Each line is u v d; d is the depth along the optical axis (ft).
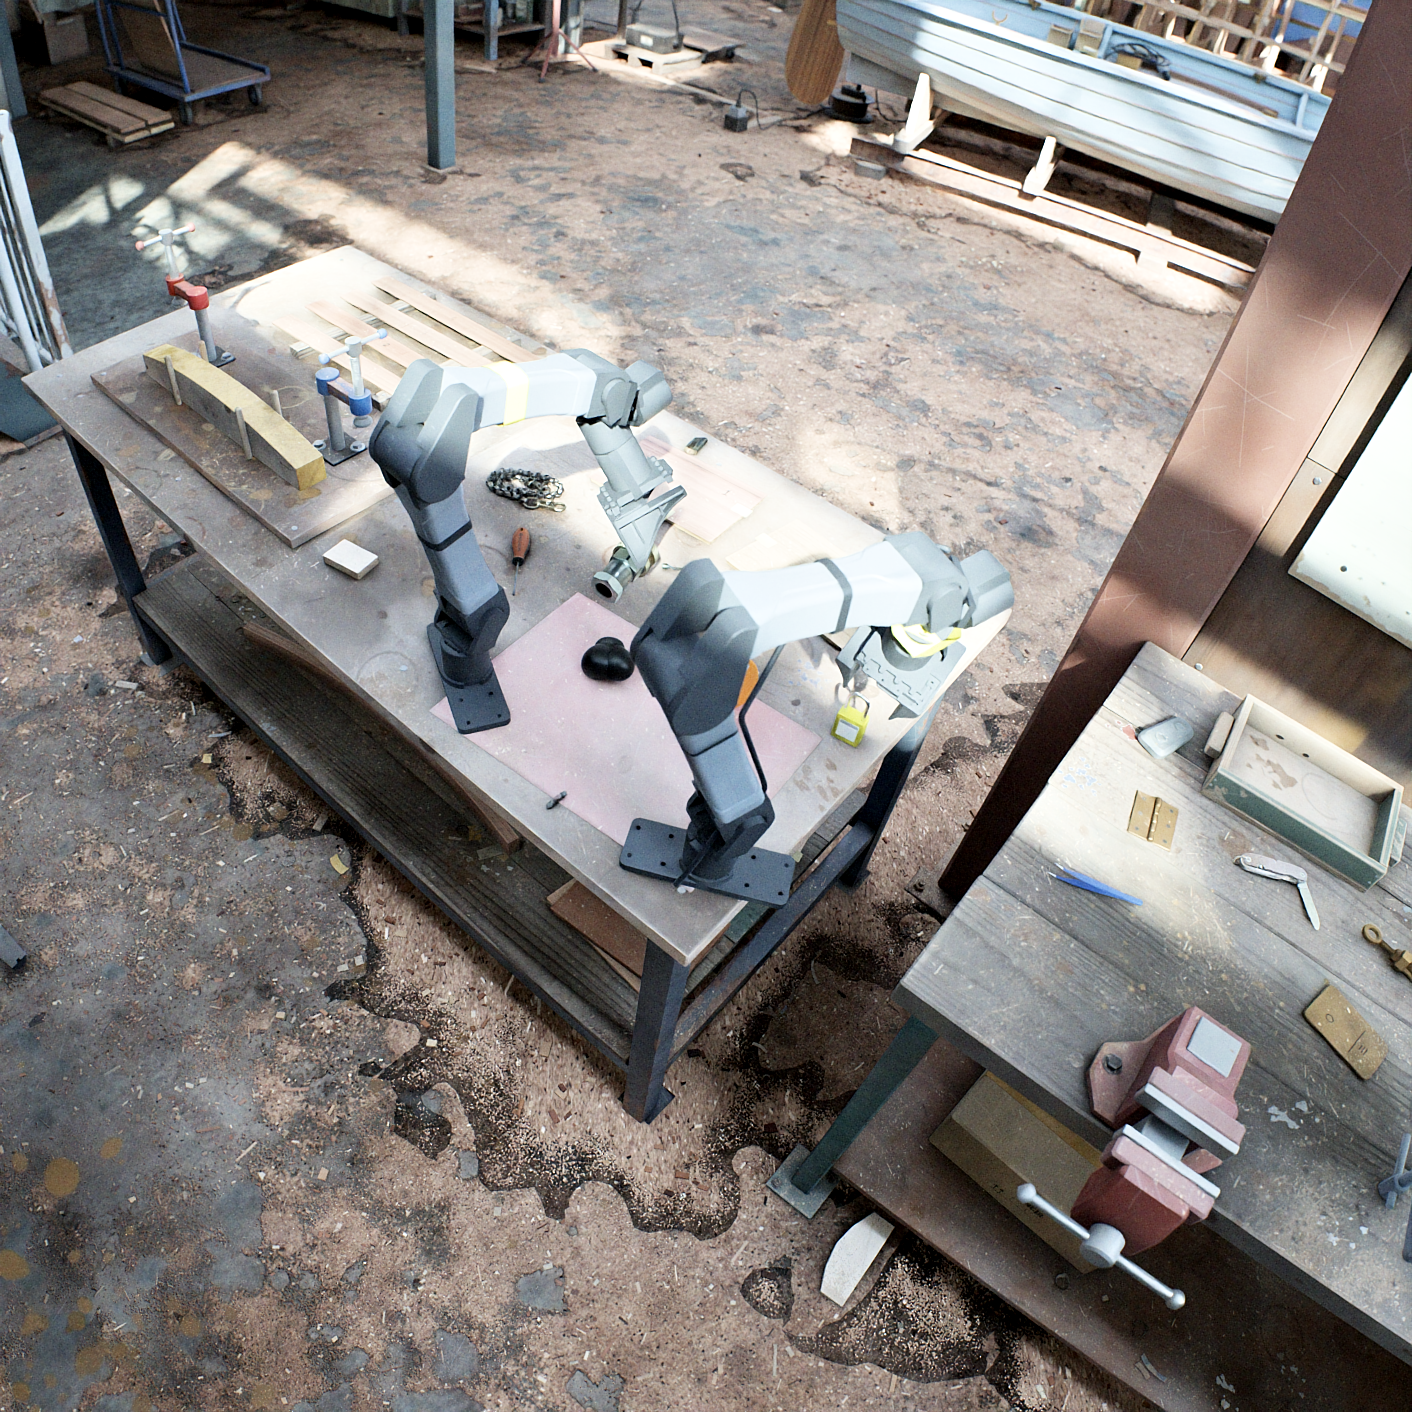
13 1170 4.871
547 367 3.519
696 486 5.340
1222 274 15.014
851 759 4.265
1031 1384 4.832
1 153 7.360
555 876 5.802
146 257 11.951
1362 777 4.137
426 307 6.258
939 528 9.752
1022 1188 2.740
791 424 10.659
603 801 3.969
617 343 11.396
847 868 6.291
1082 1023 3.338
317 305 6.163
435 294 6.420
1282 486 3.898
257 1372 4.449
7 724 6.882
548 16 19.323
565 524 5.061
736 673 2.707
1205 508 4.185
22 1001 5.541
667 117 17.397
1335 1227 2.889
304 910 6.275
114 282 11.445
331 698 6.461
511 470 5.310
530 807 3.910
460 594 3.823
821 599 2.767
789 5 26.368
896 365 11.848
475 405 3.190
